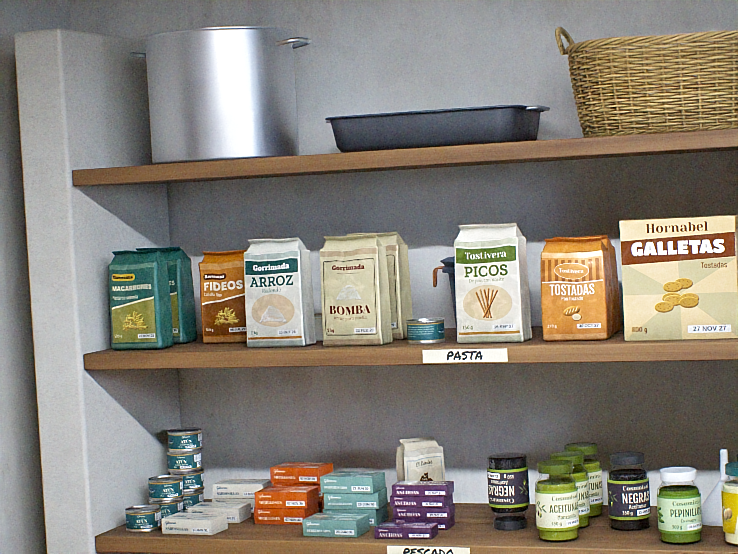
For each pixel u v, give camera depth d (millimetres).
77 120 3126
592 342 2809
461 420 3272
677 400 3121
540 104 3175
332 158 2915
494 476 2978
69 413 3122
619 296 3147
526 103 3185
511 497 2970
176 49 3055
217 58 3038
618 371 3157
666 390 3127
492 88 3206
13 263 3293
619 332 2967
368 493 3083
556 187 3175
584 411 3185
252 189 3396
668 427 3130
